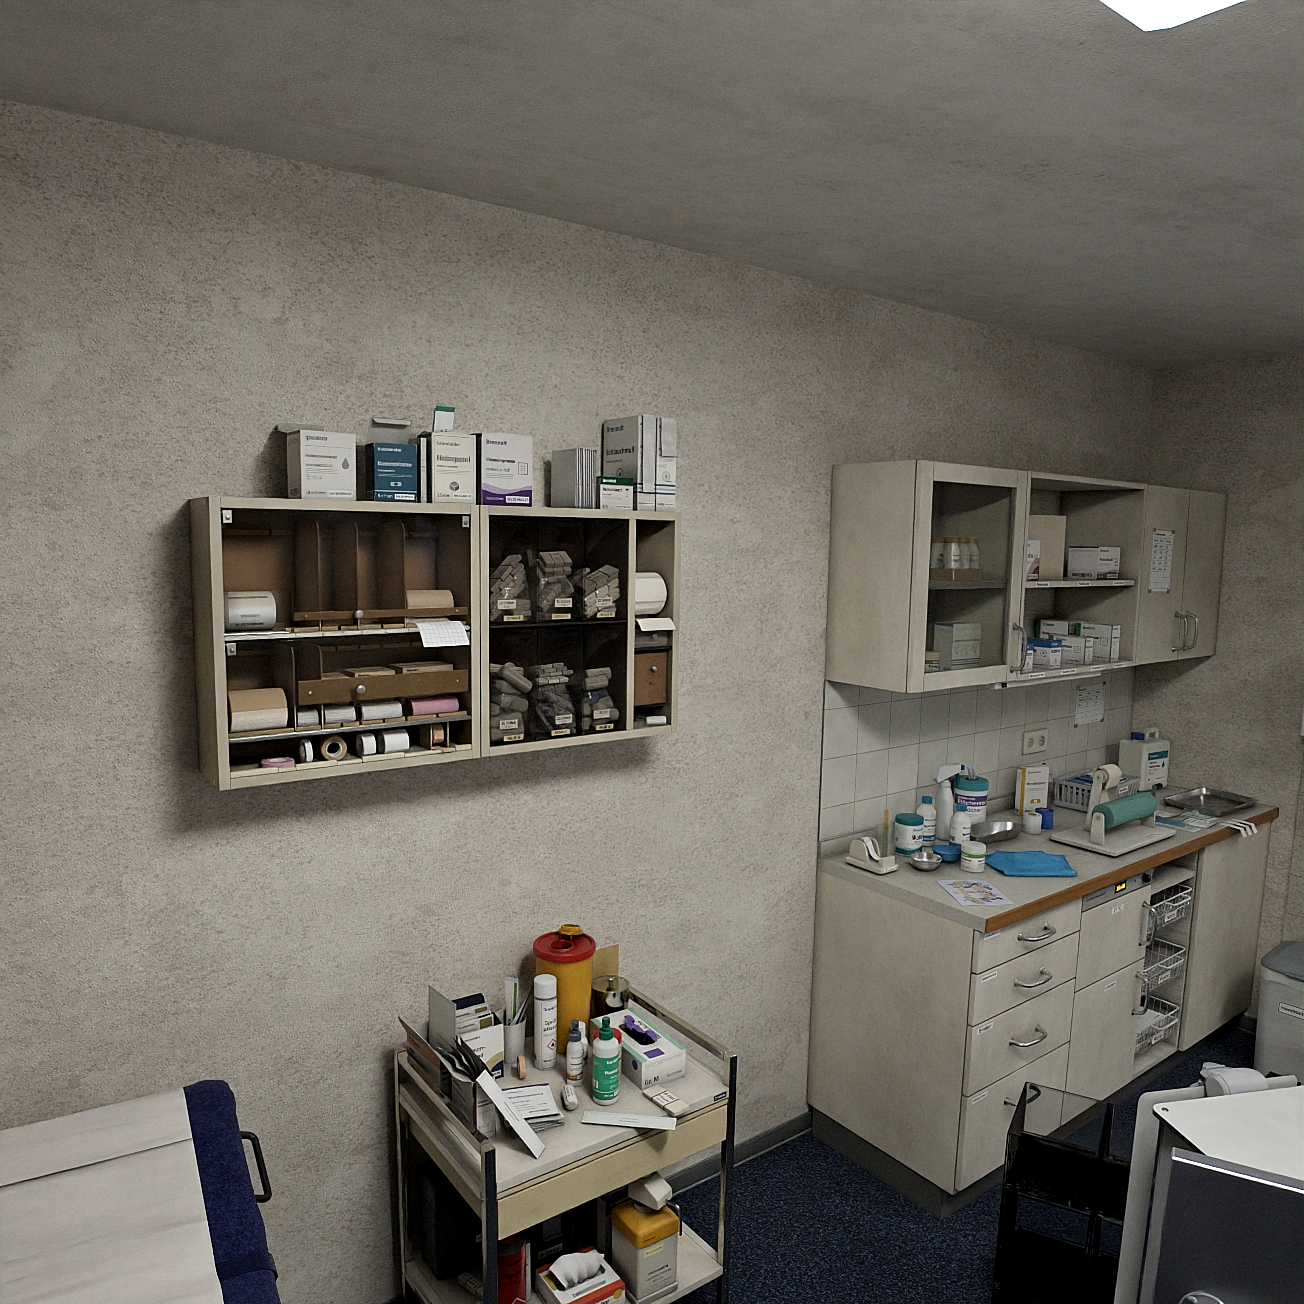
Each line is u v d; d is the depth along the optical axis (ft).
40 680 5.476
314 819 6.525
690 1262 7.063
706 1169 9.048
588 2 4.169
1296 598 11.223
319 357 6.218
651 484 7.215
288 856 6.445
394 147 5.796
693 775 8.472
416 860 7.002
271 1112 6.546
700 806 8.558
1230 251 7.408
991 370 10.371
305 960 6.585
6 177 5.102
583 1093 6.745
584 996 7.271
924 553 8.379
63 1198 4.816
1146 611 10.823
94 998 5.812
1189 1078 10.828
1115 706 12.644
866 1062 9.126
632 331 7.614
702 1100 6.700
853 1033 9.244
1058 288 8.703
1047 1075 8.978
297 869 6.490
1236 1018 11.978
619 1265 6.763
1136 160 5.728
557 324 7.216
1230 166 5.743
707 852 8.666
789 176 6.194
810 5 4.158
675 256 7.779
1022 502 9.168
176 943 6.071
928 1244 8.202
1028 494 9.214
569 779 7.712
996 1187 8.961
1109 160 5.748
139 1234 4.764
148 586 5.767
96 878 5.757
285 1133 6.619
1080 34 4.308
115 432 5.570
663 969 8.507
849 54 4.585
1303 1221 3.074
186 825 6.038
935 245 7.560
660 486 7.296
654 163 6.021
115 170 5.410
